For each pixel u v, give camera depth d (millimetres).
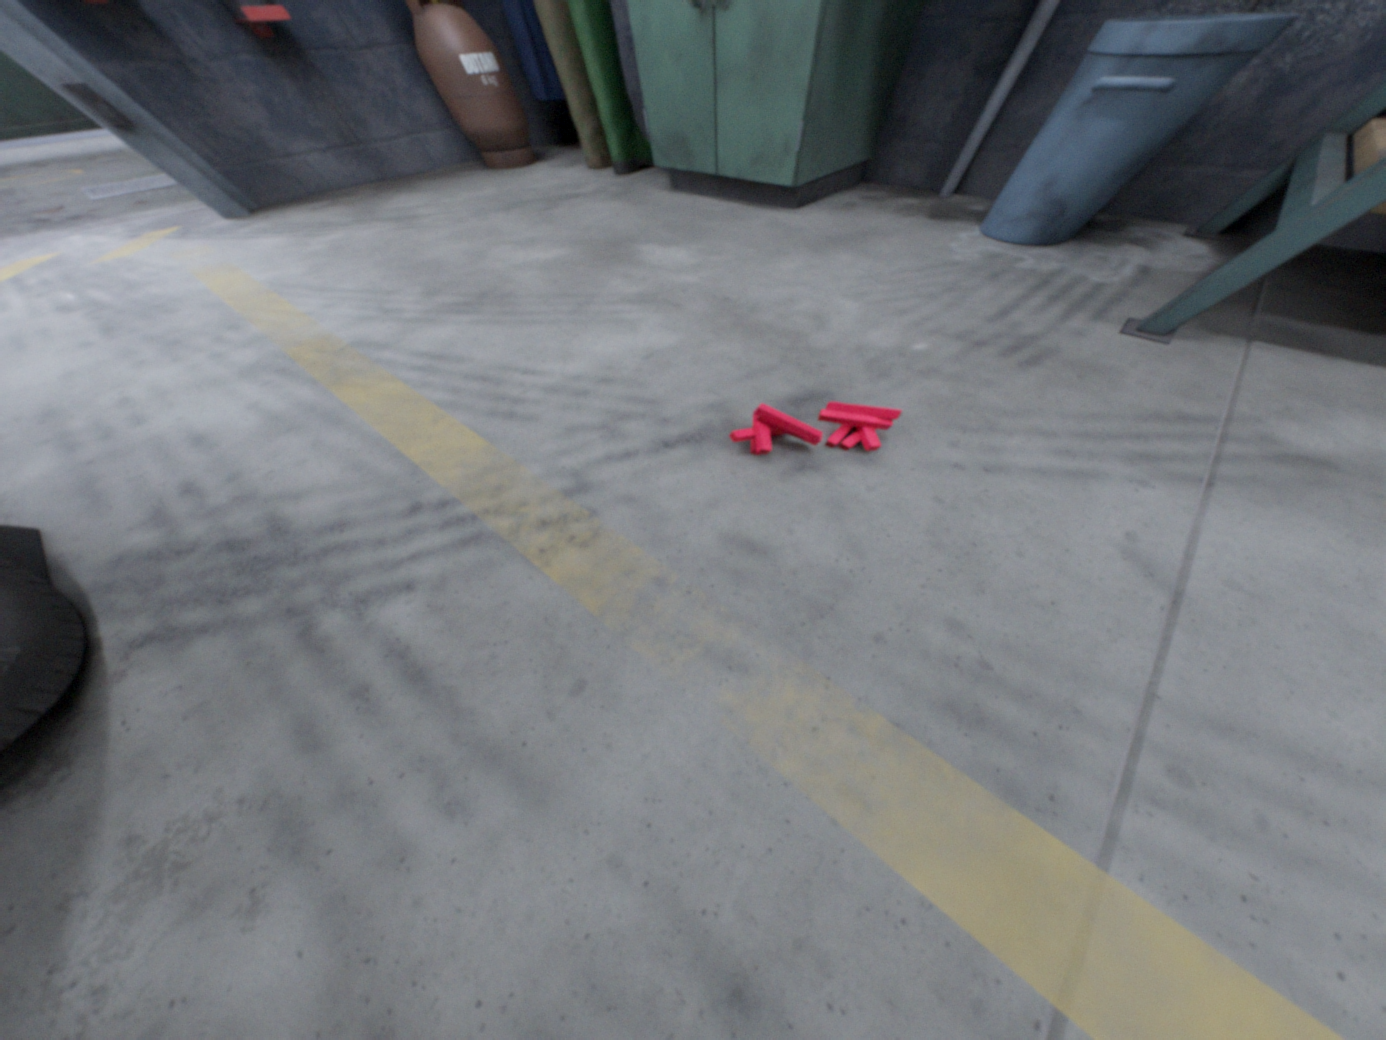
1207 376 449
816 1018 174
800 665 268
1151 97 488
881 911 194
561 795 228
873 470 377
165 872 213
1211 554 309
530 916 197
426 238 838
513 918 197
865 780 227
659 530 342
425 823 222
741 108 724
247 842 219
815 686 259
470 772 236
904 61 762
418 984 185
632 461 396
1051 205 629
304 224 931
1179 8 560
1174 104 491
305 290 691
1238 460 368
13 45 680
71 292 723
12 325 645
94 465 422
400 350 550
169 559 342
